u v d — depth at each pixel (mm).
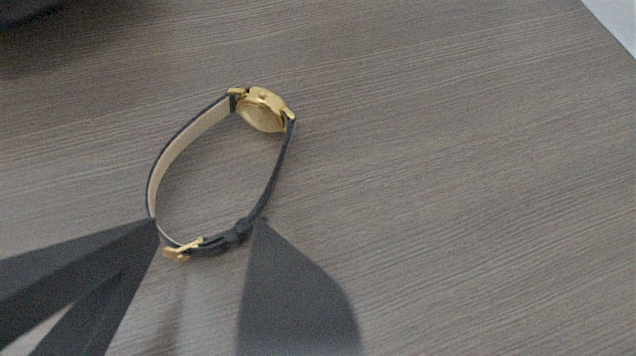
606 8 261
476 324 175
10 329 85
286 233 185
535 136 221
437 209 197
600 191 209
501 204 201
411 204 197
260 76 223
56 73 212
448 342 170
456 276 183
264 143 205
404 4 258
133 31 229
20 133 195
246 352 69
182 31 232
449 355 168
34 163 189
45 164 189
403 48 241
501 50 247
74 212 181
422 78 232
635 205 207
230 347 162
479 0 265
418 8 257
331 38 240
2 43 217
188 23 235
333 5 252
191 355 160
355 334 70
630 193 210
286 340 70
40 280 92
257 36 235
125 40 226
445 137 216
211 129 205
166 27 232
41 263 100
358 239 187
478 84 234
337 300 82
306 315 76
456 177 206
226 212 187
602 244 196
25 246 172
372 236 188
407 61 237
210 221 184
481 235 193
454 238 191
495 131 220
